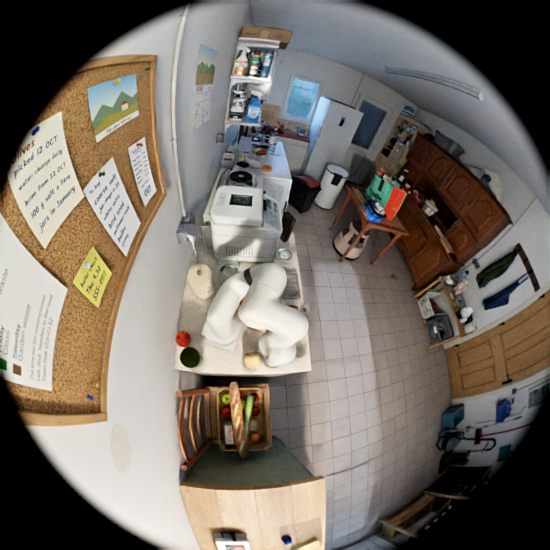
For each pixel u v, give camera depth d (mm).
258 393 1000
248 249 886
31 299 73
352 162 3371
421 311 2170
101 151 155
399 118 2203
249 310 385
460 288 1658
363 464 1105
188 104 419
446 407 1500
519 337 755
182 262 789
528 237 654
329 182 2472
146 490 167
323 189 2620
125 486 113
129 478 144
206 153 878
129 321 349
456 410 1265
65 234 132
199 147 721
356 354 1736
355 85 1833
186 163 614
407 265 2698
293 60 1508
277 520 312
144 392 370
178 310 756
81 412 118
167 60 163
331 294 2047
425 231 2107
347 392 1514
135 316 381
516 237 855
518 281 866
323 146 2525
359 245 2254
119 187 241
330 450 1185
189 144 581
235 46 511
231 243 839
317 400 1436
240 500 362
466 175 1283
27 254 64
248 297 407
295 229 2461
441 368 1819
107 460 120
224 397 893
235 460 706
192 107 462
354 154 3190
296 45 1093
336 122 2121
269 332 478
